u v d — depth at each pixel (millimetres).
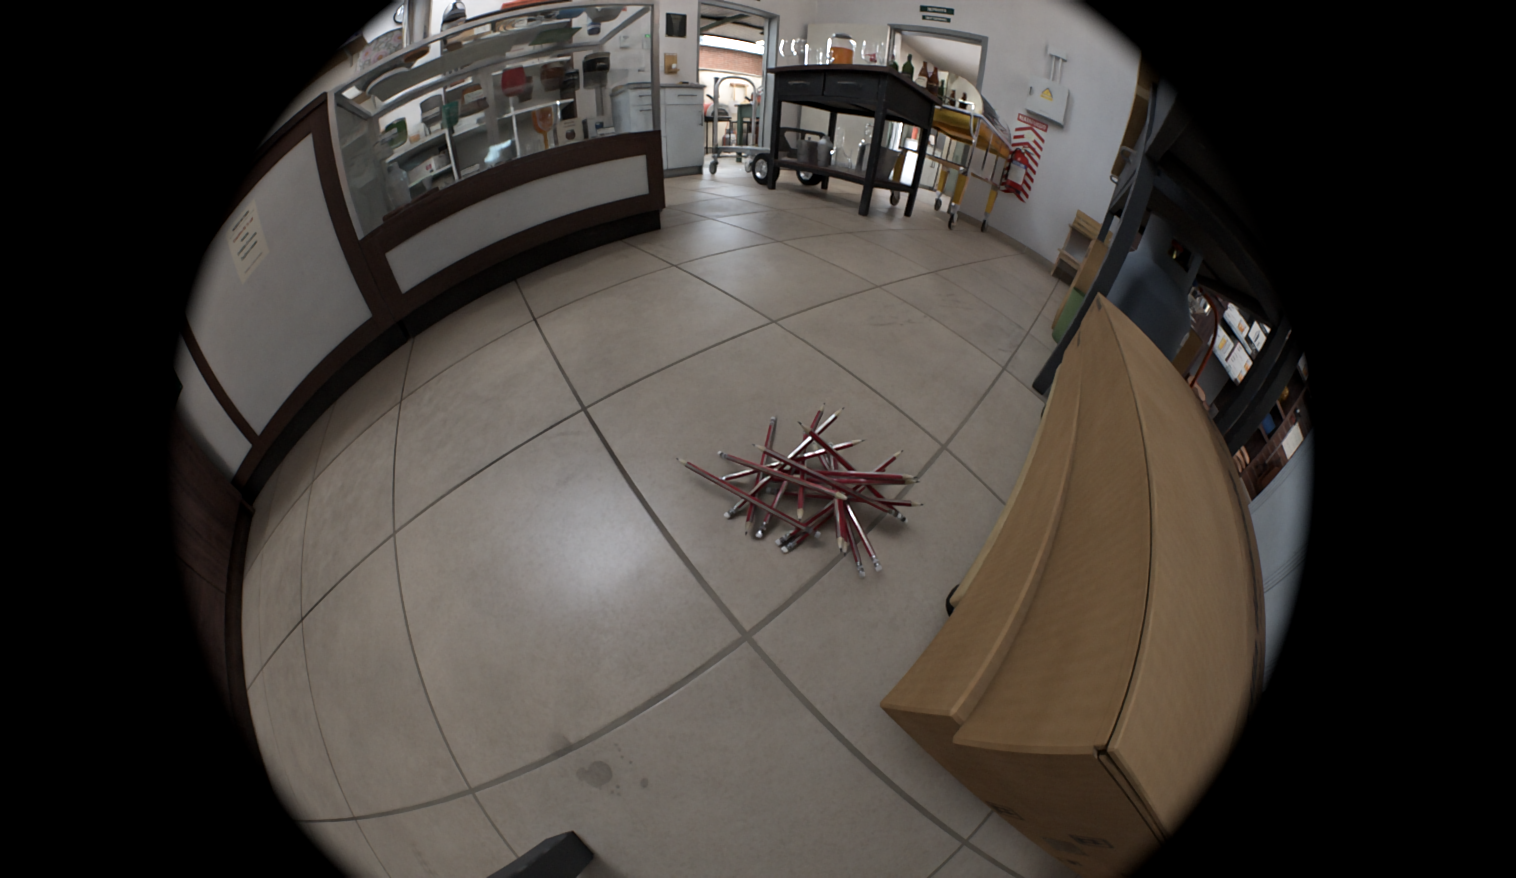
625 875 131
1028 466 289
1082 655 60
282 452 365
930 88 809
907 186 1409
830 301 704
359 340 502
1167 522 55
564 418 469
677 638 302
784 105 2220
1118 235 226
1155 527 56
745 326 617
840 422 476
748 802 201
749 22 1975
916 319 689
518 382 520
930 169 3581
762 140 2602
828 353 575
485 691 237
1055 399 339
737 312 649
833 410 490
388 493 367
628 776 210
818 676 281
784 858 157
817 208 1376
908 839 154
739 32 2392
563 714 241
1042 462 244
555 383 515
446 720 201
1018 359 646
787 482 379
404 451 421
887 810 184
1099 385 189
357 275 389
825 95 973
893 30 972
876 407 499
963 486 415
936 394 528
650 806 192
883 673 279
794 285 742
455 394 506
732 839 173
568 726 234
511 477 402
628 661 284
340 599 239
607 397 496
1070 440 197
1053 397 359
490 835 121
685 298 684
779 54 1621
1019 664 93
